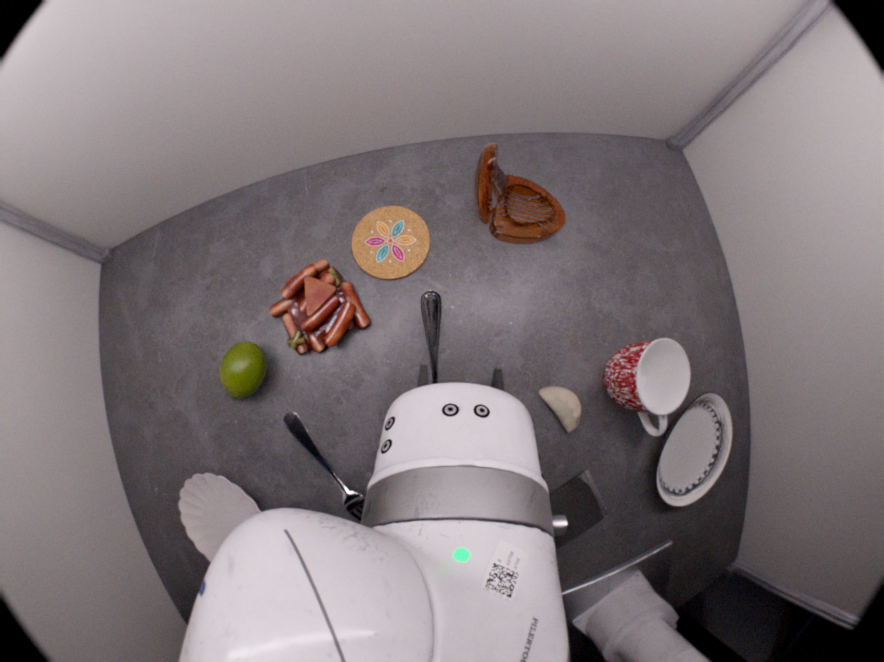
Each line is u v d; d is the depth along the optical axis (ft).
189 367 1.250
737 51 0.628
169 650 0.748
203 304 1.286
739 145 1.044
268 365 1.272
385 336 1.305
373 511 0.353
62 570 0.415
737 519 1.258
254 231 1.332
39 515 0.444
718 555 1.227
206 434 1.221
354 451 1.250
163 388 1.230
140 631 0.656
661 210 1.435
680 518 1.256
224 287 1.299
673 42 0.725
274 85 0.835
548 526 0.340
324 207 1.356
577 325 1.342
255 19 0.537
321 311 1.200
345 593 0.167
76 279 1.050
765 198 1.002
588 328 1.343
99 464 1.009
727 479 1.287
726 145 1.136
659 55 0.823
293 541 0.194
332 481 1.230
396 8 0.652
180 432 1.212
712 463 1.223
